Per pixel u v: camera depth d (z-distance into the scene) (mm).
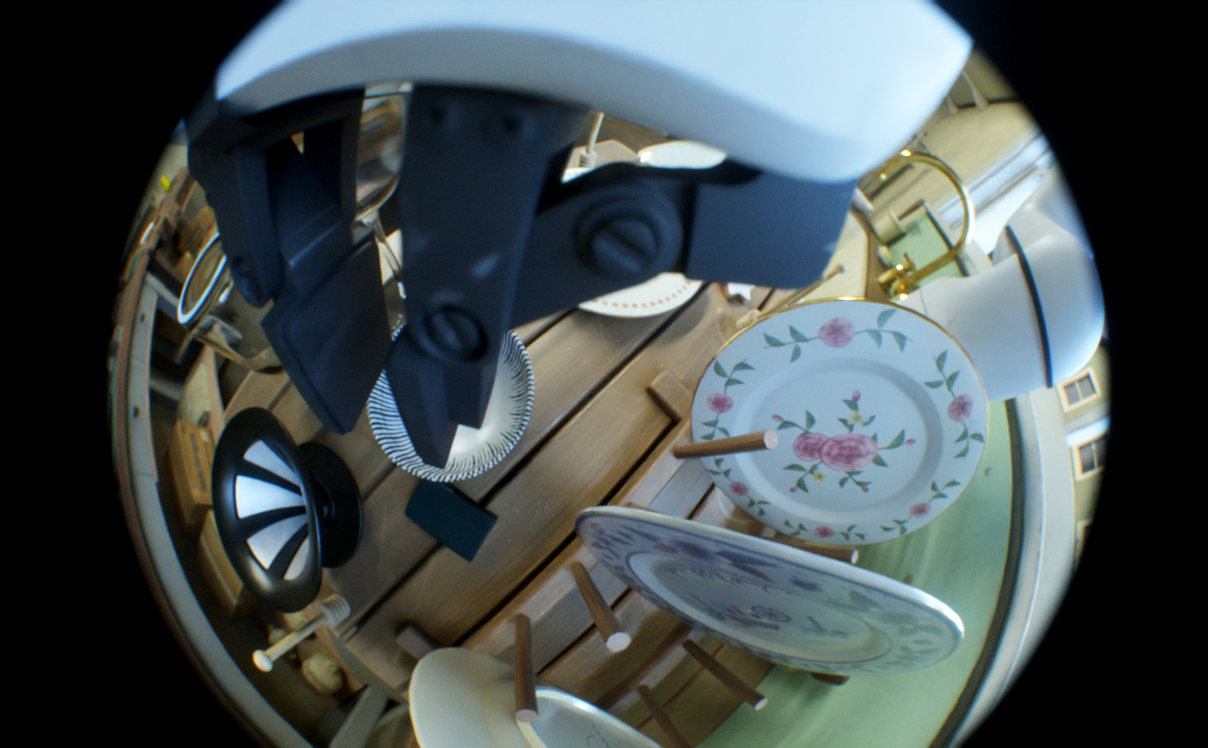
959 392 62
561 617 166
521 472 189
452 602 149
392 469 174
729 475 189
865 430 112
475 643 123
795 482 162
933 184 474
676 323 256
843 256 630
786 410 140
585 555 157
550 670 149
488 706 59
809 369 118
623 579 158
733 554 54
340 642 290
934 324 62
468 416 55
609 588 181
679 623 169
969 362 54
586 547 144
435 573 152
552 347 219
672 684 164
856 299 83
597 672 156
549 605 142
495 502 179
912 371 79
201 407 365
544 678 131
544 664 150
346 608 115
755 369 133
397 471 164
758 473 178
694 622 146
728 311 279
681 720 150
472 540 157
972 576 67
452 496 161
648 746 75
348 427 52
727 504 222
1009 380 53
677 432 198
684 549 69
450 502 160
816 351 108
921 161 192
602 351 229
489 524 163
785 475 164
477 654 105
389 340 66
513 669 114
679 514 210
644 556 111
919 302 116
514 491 184
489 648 123
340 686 320
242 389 123
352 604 120
